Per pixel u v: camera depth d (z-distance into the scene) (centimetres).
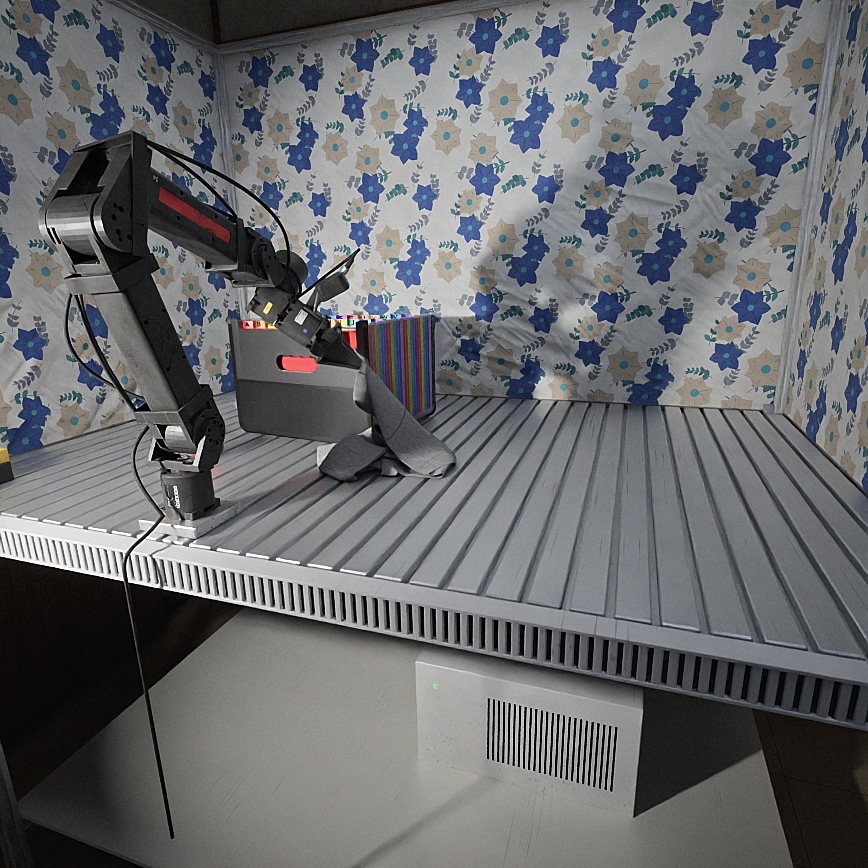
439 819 103.8
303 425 110.8
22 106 102.2
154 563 67.4
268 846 99.5
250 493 84.2
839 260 96.5
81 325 116.1
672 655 48.5
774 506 75.7
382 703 132.3
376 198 142.8
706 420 123.0
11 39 99.6
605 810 104.8
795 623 50.7
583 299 132.6
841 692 44.7
